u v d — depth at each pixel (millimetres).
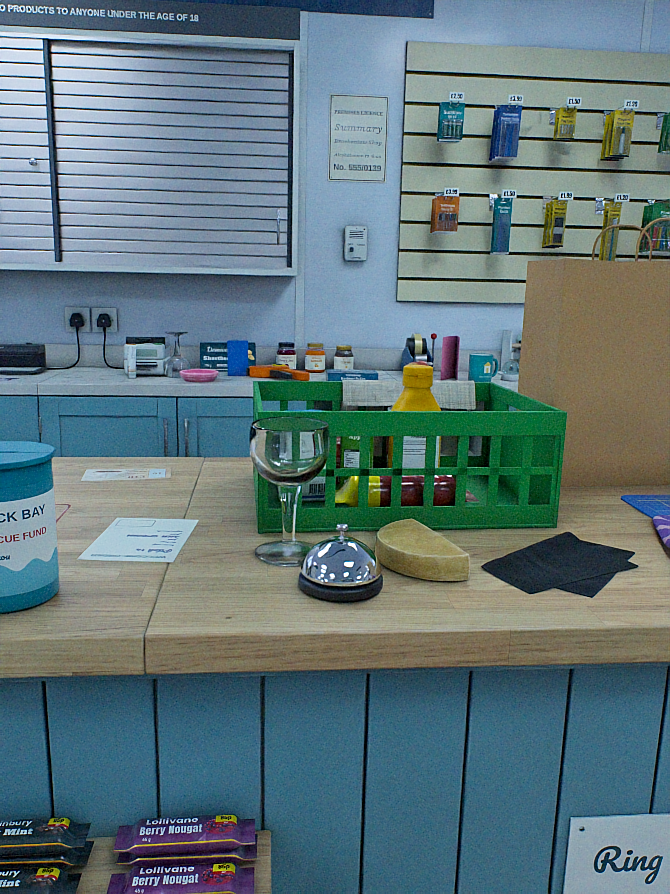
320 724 704
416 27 2582
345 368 2698
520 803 742
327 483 903
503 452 1127
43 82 2311
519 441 1062
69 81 2386
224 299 2726
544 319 1171
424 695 707
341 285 2751
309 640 654
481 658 672
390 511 920
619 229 2786
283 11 2313
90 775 695
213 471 1195
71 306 2685
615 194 2569
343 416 886
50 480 692
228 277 2710
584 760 738
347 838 734
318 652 657
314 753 710
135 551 835
